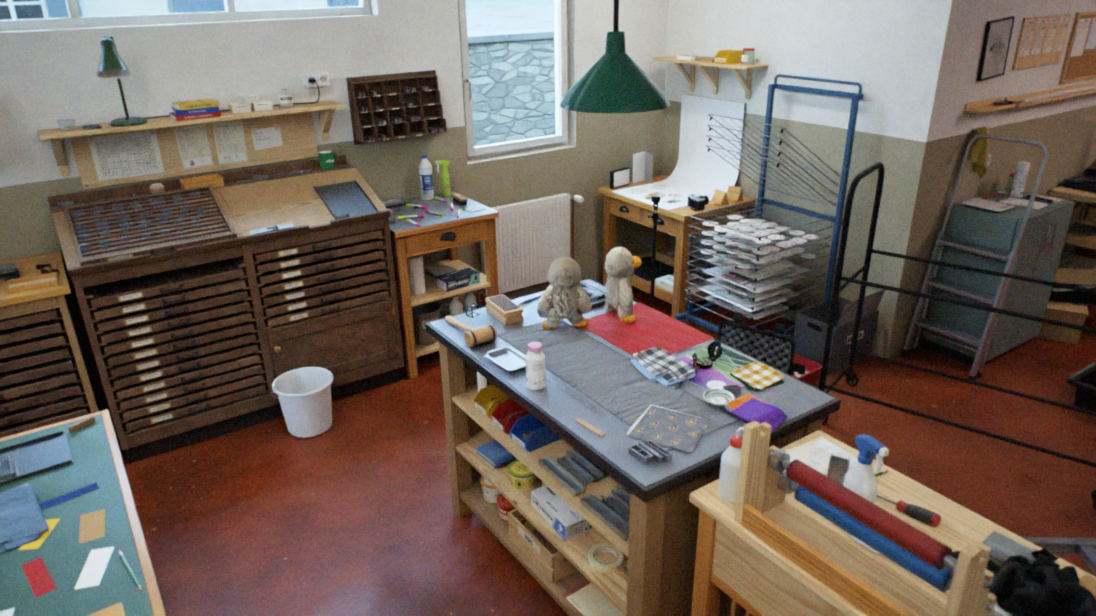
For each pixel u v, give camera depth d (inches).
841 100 170.81
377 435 152.37
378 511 130.47
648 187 210.69
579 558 98.09
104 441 87.49
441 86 178.62
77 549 70.70
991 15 155.03
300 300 155.34
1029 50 166.69
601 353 105.34
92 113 141.64
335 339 159.46
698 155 210.99
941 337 174.63
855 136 170.07
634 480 78.84
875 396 162.38
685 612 92.13
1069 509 127.20
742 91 193.64
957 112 159.79
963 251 168.89
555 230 207.42
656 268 215.23
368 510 130.77
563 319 111.32
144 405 145.29
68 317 129.72
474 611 109.35
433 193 181.79
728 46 193.90
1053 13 168.37
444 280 173.56
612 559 97.80
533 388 96.22
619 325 113.71
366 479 138.95
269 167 161.66
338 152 170.08
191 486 138.06
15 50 132.25
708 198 190.27
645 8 203.84
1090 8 176.91
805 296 192.68
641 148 219.17
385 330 165.21
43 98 136.72
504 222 197.05
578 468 99.94
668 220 192.47
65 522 74.32
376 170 176.47
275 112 151.88
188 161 152.93
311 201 154.31
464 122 185.02
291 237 146.80
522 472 110.42
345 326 159.77
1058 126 187.25
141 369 139.35
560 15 192.41
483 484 122.33
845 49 166.97
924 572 63.10
